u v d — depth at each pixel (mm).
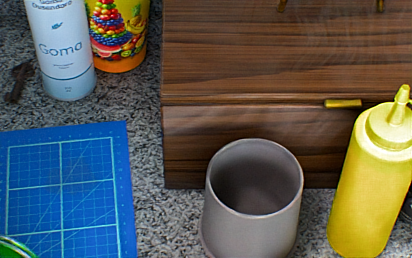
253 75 647
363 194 617
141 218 724
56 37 732
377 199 615
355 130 592
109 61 813
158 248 705
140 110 801
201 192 742
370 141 584
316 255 704
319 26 683
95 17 764
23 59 841
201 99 636
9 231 710
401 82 645
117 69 824
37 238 706
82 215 721
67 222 717
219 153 640
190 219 724
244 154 664
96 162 758
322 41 672
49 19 713
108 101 808
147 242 708
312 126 667
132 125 789
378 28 683
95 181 744
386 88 641
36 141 772
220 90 636
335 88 640
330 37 675
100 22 767
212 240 660
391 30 681
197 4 697
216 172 658
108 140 774
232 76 646
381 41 673
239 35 674
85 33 755
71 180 745
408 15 693
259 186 705
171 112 649
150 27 874
